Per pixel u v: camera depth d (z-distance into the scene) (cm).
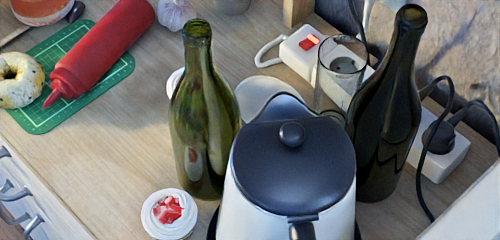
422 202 86.7
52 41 100.9
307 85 97.4
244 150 65.6
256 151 65.4
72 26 102.6
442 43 91.3
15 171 108.6
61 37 101.4
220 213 74.4
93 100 95.5
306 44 95.9
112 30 95.3
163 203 82.0
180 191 81.9
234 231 69.9
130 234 84.5
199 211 86.3
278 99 70.7
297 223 63.3
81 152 90.9
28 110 94.1
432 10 88.9
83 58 92.4
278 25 103.6
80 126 93.1
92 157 90.5
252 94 95.4
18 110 94.1
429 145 86.6
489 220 52.6
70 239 108.2
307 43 96.1
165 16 99.8
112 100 95.6
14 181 118.9
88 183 88.3
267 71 98.7
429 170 87.8
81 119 93.8
